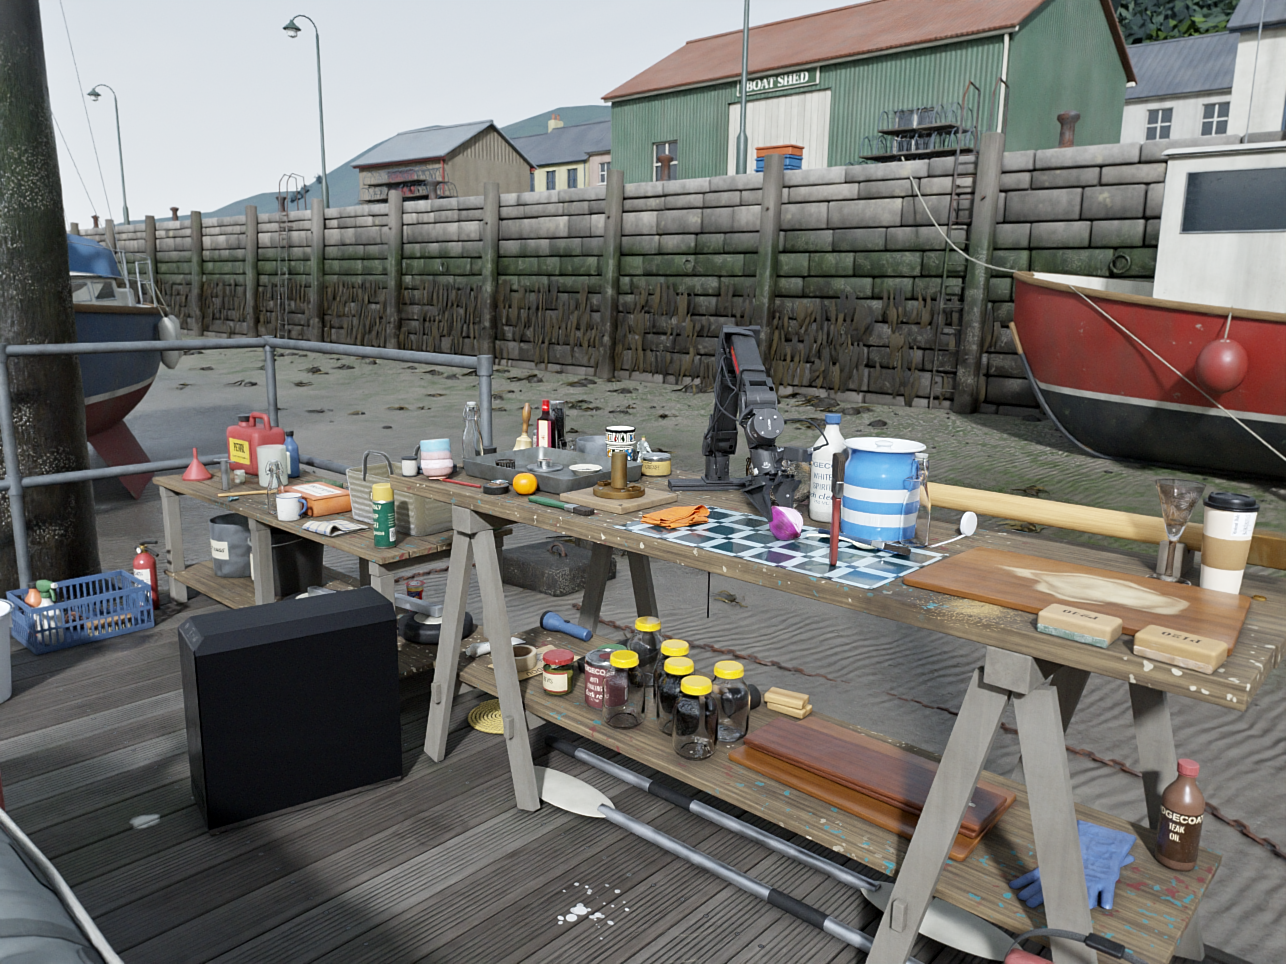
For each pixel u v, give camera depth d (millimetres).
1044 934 1302
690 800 2410
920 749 2190
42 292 3662
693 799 2414
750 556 1815
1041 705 1466
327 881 2114
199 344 3952
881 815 1886
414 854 2219
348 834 2295
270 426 3918
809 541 1930
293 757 2355
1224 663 1325
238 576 3813
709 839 2297
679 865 2191
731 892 2098
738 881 2101
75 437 3854
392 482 2543
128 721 2867
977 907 1639
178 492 3849
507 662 2358
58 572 3841
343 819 2359
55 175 3700
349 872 2147
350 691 2410
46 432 3737
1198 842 1731
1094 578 1664
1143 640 1340
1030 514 1918
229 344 4044
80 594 3926
